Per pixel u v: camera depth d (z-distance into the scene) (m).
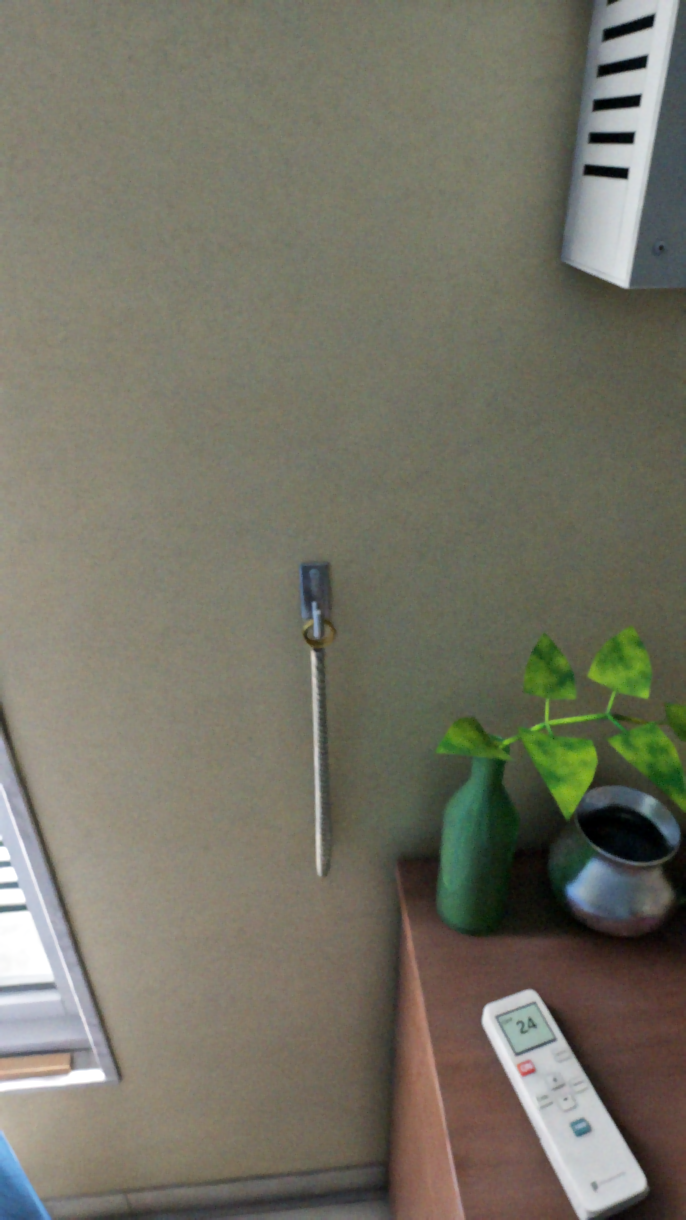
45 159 0.427
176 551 0.569
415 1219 0.823
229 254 0.462
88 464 0.526
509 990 0.646
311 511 0.561
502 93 0.429
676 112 0.351
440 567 0.596
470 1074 0.588
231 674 0.634
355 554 0.583
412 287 0.482
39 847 0.716
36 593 0.577
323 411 0.521
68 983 0.945
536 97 0.431
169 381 0.501
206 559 0.574
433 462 0.548
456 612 0.620
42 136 0.421
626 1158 0.522
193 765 0.685
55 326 0.476
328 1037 0.950
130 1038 0.914
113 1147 1.057
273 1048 0.953
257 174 0.440
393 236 0.465
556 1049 0.583
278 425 0.523
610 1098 0.572
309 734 0.677
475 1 0.405
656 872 0.652
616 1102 0.570
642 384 0.529
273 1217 1.163
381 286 0.480
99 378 0.496
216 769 0.690
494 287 0.486
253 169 0.439
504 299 0.491
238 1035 0.930
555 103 0.433
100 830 0.719
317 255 0.467
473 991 0.646
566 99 0.433
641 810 0.689
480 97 0.429
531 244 0.474
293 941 0.837
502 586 0.610
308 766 0.698
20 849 0.810
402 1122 0.896
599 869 0.656
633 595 0.626
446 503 0.566
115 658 0.615
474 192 0.455
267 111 0.424
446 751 0.548
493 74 0.423
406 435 0.535
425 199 0.455
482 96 0.429
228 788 0.704
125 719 0.650
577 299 0.494
